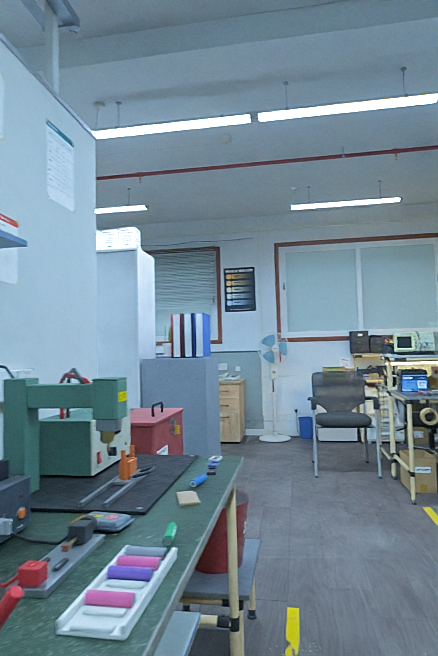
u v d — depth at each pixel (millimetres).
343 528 2788
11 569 713
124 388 1076
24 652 511
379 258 5890
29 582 633
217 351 6148
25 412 1070
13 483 839
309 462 4464
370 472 4046
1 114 1447
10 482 841
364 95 3307
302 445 5279
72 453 1213
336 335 5905
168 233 6348
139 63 2629
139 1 2377
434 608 1907
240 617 1493
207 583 1558
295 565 2321
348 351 5868
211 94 3246
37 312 1612
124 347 3290
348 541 2597
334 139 3984
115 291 3323
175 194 5256
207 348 3364
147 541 807
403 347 3653
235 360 6102
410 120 3685
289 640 1718
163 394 3212
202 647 1691
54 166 1761
